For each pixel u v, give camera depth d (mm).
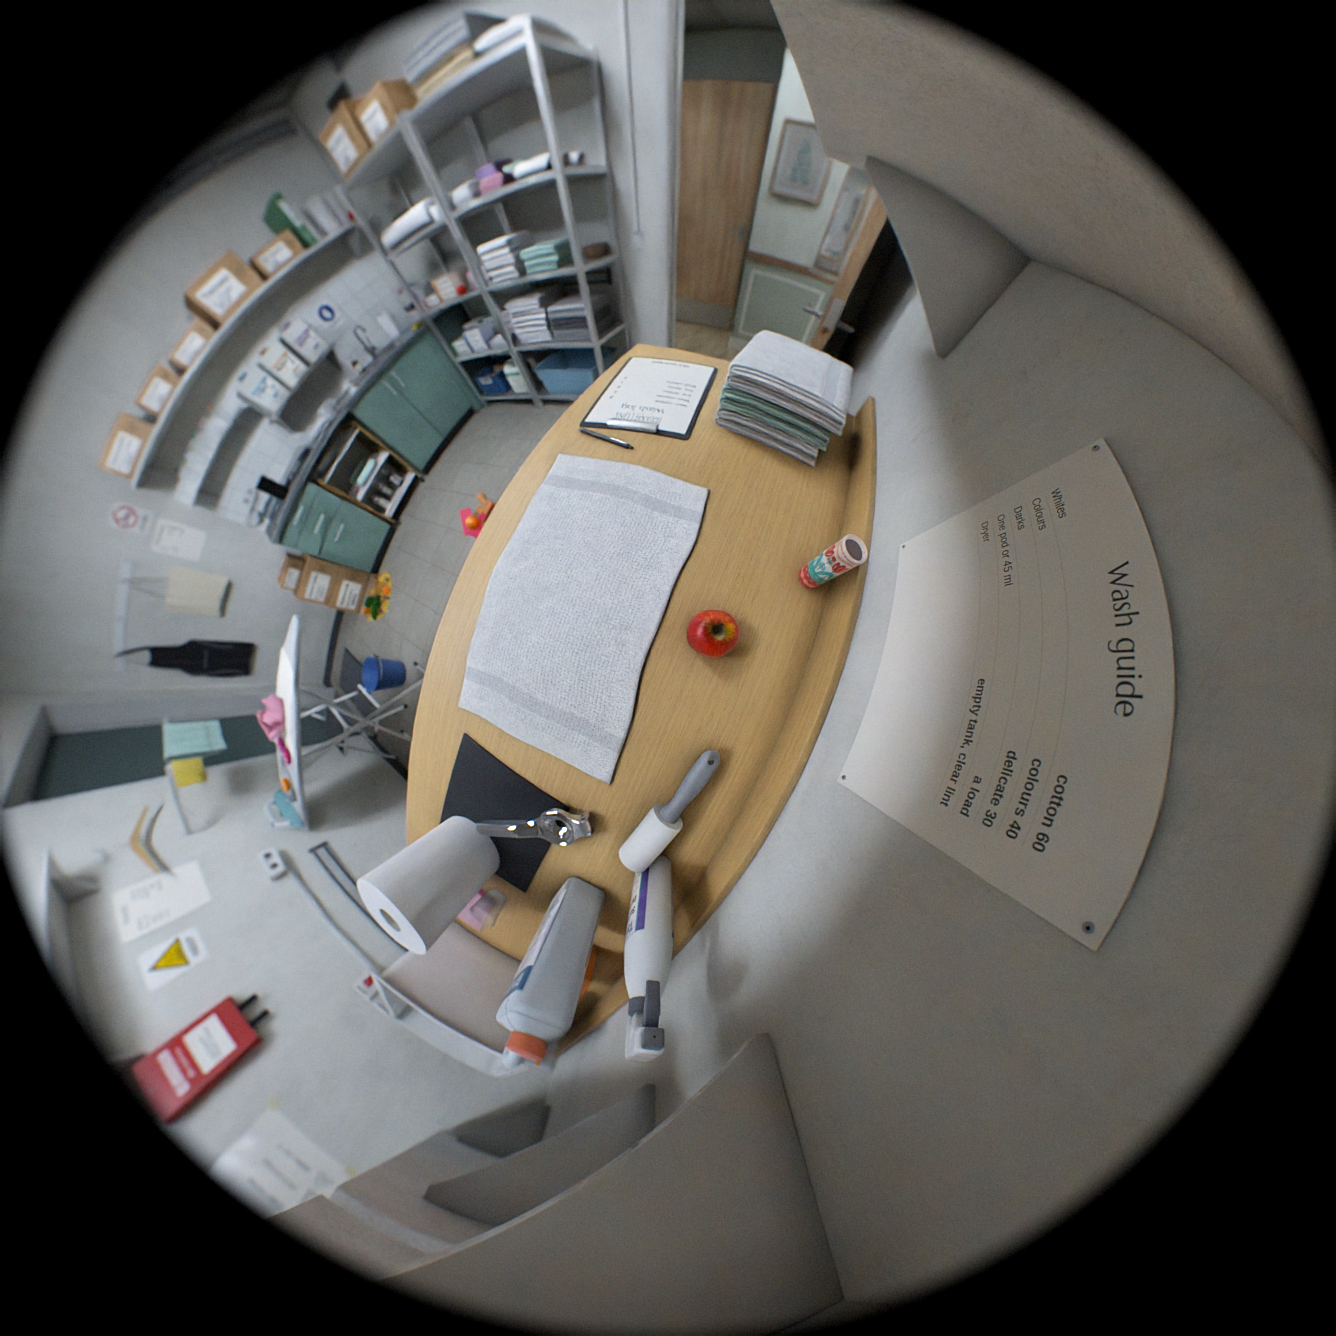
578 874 318
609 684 328
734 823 322
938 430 143
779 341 225
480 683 327
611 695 327
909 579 188
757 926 175
